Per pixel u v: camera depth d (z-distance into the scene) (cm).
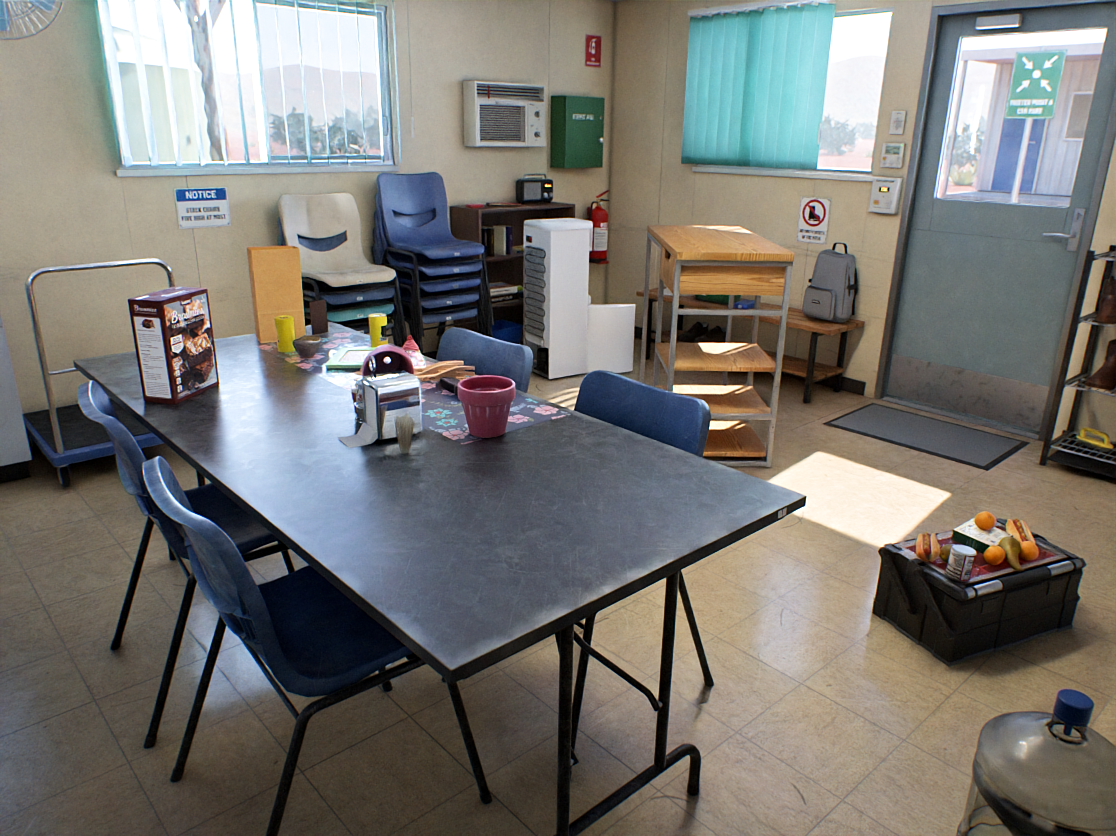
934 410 459.4
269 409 217.2
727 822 182.0
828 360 497.4
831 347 494.0
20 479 351.5
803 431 424.4
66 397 396.1
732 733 209.2
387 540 149.0
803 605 266.9
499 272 551.3
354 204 452.5
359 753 200.4
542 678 229.1
